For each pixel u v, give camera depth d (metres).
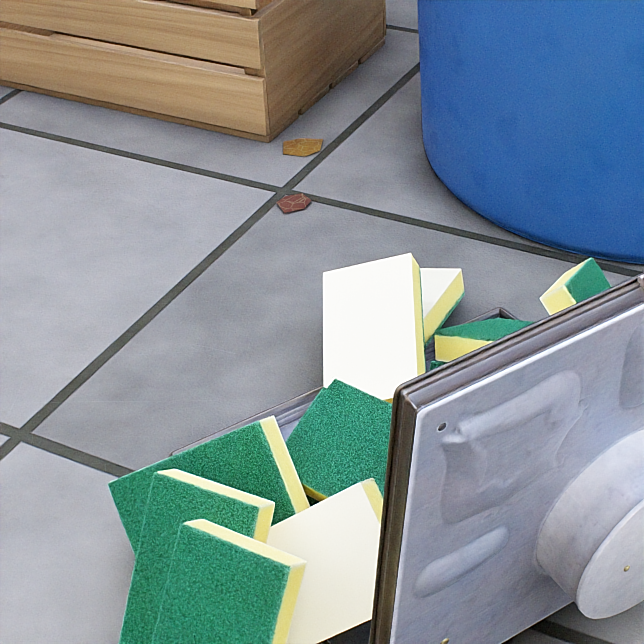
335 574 0.904
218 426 1.190
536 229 1.398
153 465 0.999
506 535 0.824
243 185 1.559
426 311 1.223
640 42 1.212
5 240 1.482
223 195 1.541
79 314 1.351
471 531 0.796
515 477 0.771
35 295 1.385
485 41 1.319
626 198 1.319
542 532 0.853
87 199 1.550
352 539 0.898
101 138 1.681
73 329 1.329
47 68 1.762
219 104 1.644
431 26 1.415
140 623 0.940
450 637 0.875
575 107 1.282
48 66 1.759
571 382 0.748
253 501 0.914
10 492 1.130
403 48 1.866
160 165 1.611
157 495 0.933
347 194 1.528
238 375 1.251
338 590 0.903
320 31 1.693
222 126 1.662
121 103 1.729
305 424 1.009
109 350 1.296
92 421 1.205
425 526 0.758
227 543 0.873
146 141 1.667
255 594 0.863
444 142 1.471
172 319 1.335
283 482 0.957
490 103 1.355
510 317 1.261
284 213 1.499
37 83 1.788
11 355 1.297
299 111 1.704
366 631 0.980
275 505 0.957
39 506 1.114
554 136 1.316
